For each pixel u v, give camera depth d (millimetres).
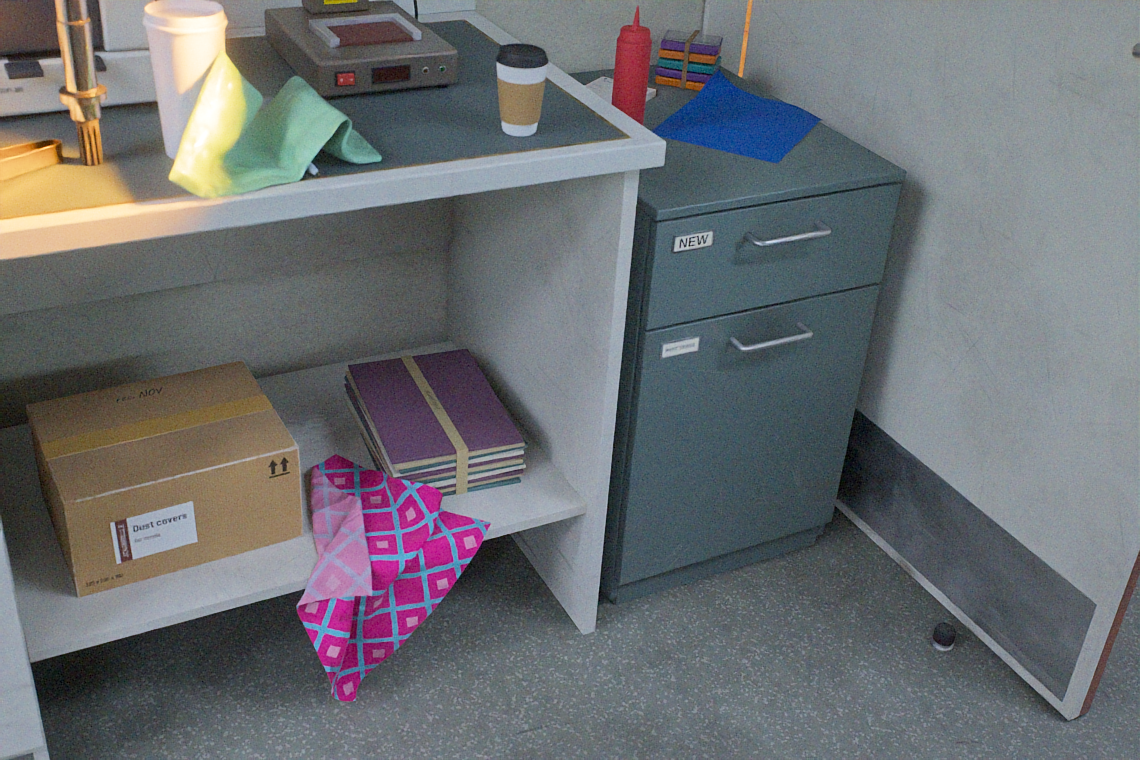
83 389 2146
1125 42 1686
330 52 1718
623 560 2106
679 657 2085
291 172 1495
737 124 2101
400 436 1988
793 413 2127
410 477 1950
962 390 2082
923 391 2167
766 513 2220
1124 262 1752
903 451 2241
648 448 2007
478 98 1763
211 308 2184
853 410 2196
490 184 1575
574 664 2056
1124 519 1835
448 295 2381
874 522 2352
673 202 1814
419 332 2408
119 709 1914
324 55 1706
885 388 2254
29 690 1634
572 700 1989
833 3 2187
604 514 2000
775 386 2075
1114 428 1820
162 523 1758
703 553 2193
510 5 2172
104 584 1759
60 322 2071
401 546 1884
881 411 2276
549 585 2206
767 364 2041
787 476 2199
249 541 1847
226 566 1826
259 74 1789
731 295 1931
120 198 1412
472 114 1708
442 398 2088
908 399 2205
